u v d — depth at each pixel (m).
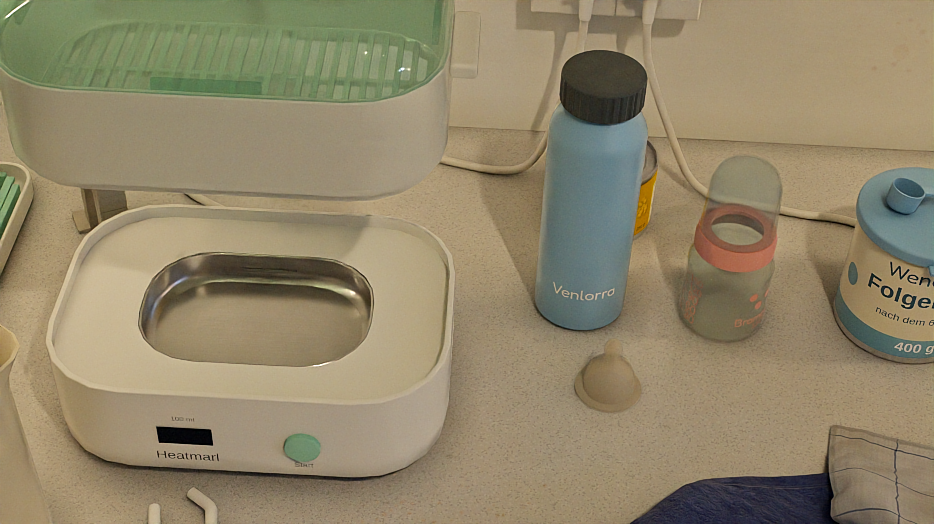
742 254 1.030
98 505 0.950
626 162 0.985
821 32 1.200
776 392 1.049
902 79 1.228
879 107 1.248
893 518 0.914
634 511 0.962
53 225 1.161
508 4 1.194
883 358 1.079
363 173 0.793
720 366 1.067
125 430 0.933
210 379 0.933
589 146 0.975
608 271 1.050
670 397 1.042
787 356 1.077
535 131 1.279
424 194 1.207
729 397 1.044
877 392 1.052
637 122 0.983
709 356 1.075
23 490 0.847
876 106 1.247
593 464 0.992
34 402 1.017
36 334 1.068
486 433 1.010
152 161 0.791
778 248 1.171
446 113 0.822
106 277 1.003
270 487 0.967
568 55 1.225
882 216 1.032
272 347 0.986
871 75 1.226
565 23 1.204
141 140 0.782
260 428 0.926
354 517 0.950
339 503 0.959
